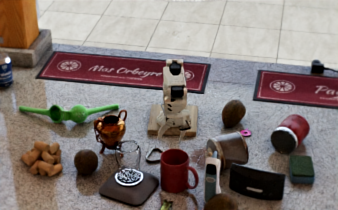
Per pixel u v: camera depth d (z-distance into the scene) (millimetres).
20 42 2543
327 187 1948
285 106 2318
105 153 2089
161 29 4974
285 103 2332
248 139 2152
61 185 1957
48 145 2019
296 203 1888
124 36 4877
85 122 2235
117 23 5061
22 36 2527
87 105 2325
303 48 4715
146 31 4946
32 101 2347
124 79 2467
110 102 2341
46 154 2009
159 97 2369
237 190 1924
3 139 2153
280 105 2323
